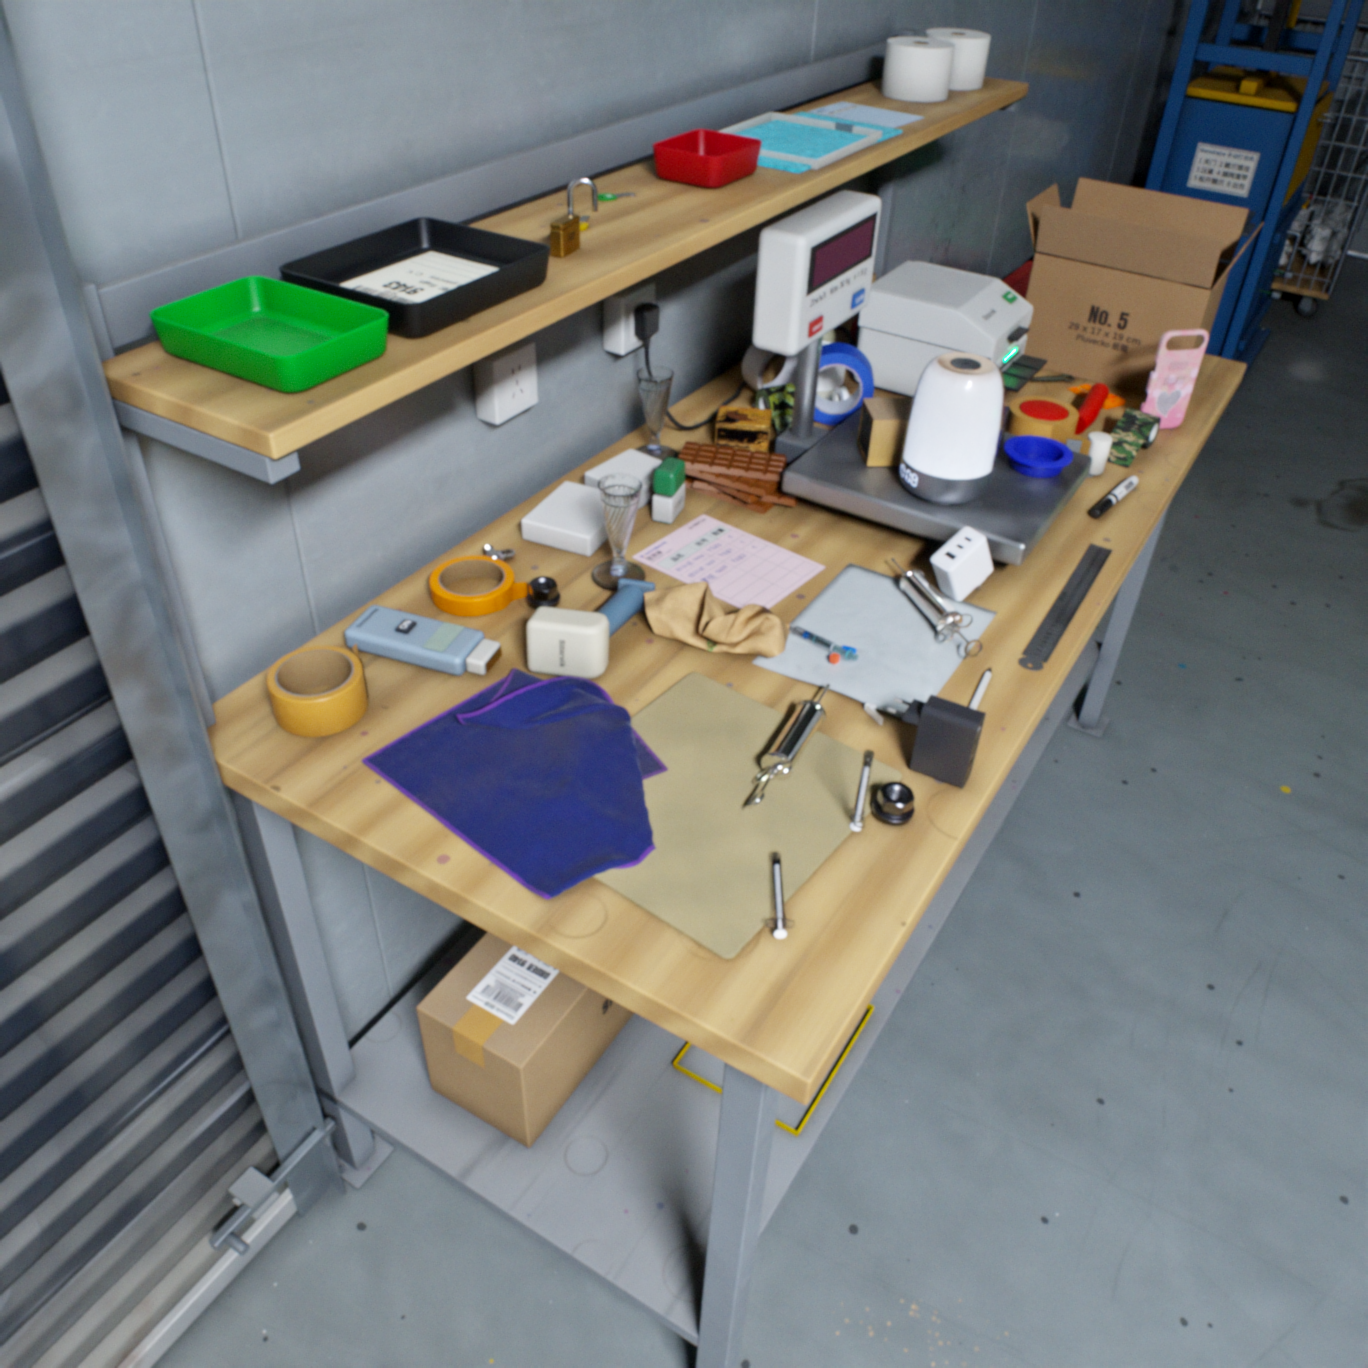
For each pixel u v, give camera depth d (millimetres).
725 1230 1164
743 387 1909
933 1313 1572
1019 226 3199
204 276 1010
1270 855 2286
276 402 888
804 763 1175
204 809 1197
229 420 864
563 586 1423
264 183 1077
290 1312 1544
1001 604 1424
